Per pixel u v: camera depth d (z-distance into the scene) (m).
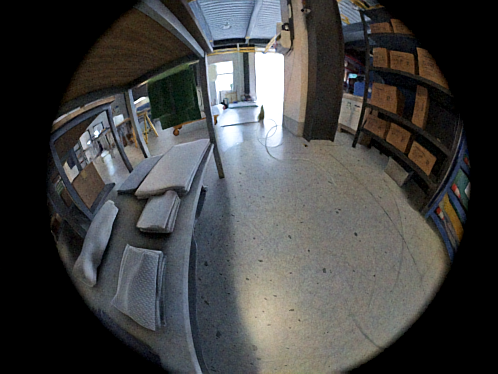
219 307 0.247
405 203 0.482
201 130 1.858
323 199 0.631
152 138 2.072
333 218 0.526
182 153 0.505
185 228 0.243
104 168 1.228
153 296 0.086
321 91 0.978
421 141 0.417
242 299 0.281
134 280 0.084
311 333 0.143
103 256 0.098
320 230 0.485
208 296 0.276
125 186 0.335
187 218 0.266
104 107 0.275
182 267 0.170
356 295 0.212
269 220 0.550
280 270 0.367
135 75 0.235
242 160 0.981
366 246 0.368
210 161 0.992
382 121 0.744
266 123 1.950
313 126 1.241
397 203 0.507
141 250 0.146
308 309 0.229
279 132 1.543
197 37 0.190
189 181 0.360
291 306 0.250
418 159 0.387
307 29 0.531
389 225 0.406
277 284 0.324
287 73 1.187
